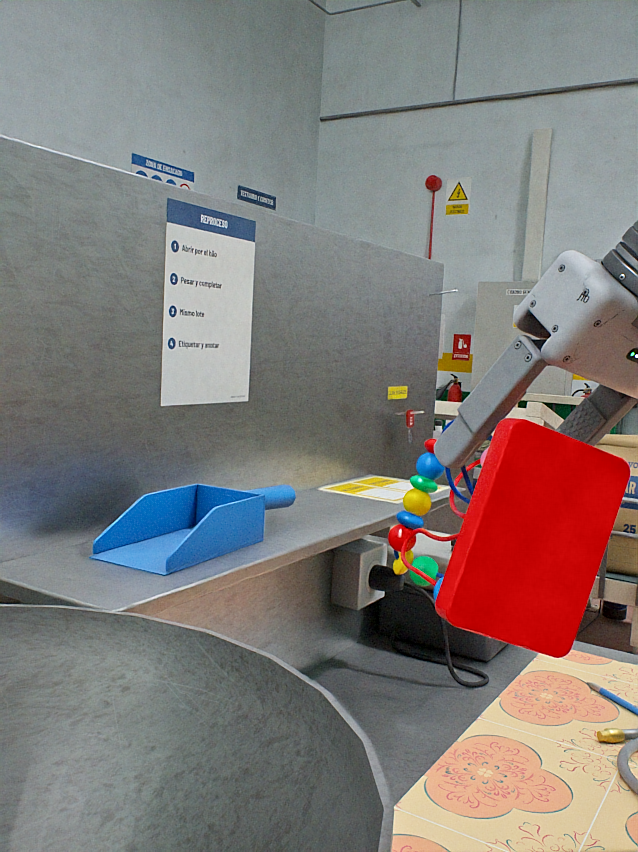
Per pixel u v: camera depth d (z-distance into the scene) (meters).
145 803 0.333
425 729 0.977
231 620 0.957
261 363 0.958
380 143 6.677
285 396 1.009
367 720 0.993
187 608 0.884
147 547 0.725
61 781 0.347
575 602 0.448
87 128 4.818
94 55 4.809
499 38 6.094
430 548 1.269
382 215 6.706
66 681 0.371
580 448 0.444
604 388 0.507
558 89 5.845
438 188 6.397
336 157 6.908
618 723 1.018
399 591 1.256
